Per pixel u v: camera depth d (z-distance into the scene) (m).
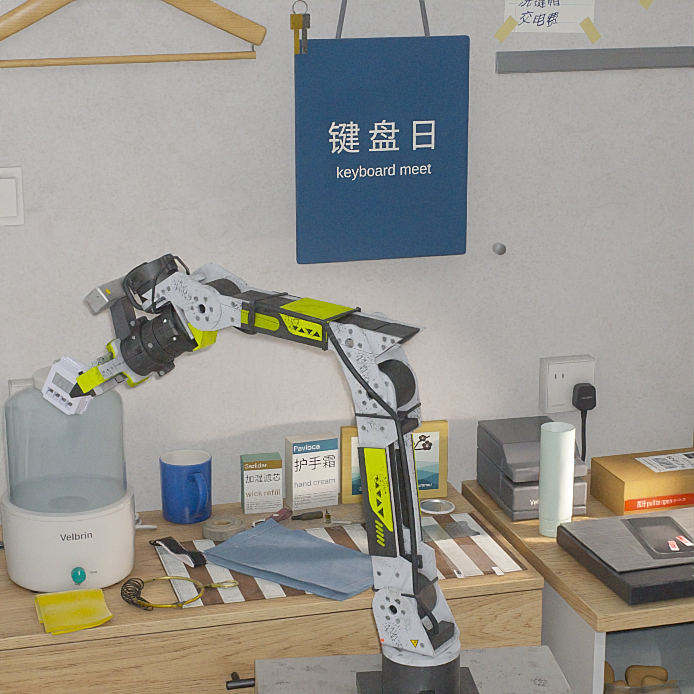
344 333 1.982
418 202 2.620
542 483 2.549
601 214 2.769
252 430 2.702
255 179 2.602
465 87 2.594
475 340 2.765
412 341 2.737
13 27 2.425
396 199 2.609
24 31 2.457
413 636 2.026
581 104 2.712
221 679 2.320
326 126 2.552
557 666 2.191
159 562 2.469
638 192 2.777
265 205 2.616
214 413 2.678
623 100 2.730
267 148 2.595
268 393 2.694
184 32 2.518
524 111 2.690
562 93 2.699
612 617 2.295
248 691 2.336
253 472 2.643
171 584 2.388
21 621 2.273
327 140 2.557
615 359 2.841
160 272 2.113
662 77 2.738
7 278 2.539
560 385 2.789
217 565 2.454
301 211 2.574
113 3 2.480
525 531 2.585
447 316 2.742
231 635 2.308
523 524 2.613
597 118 2.726
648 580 2.322
